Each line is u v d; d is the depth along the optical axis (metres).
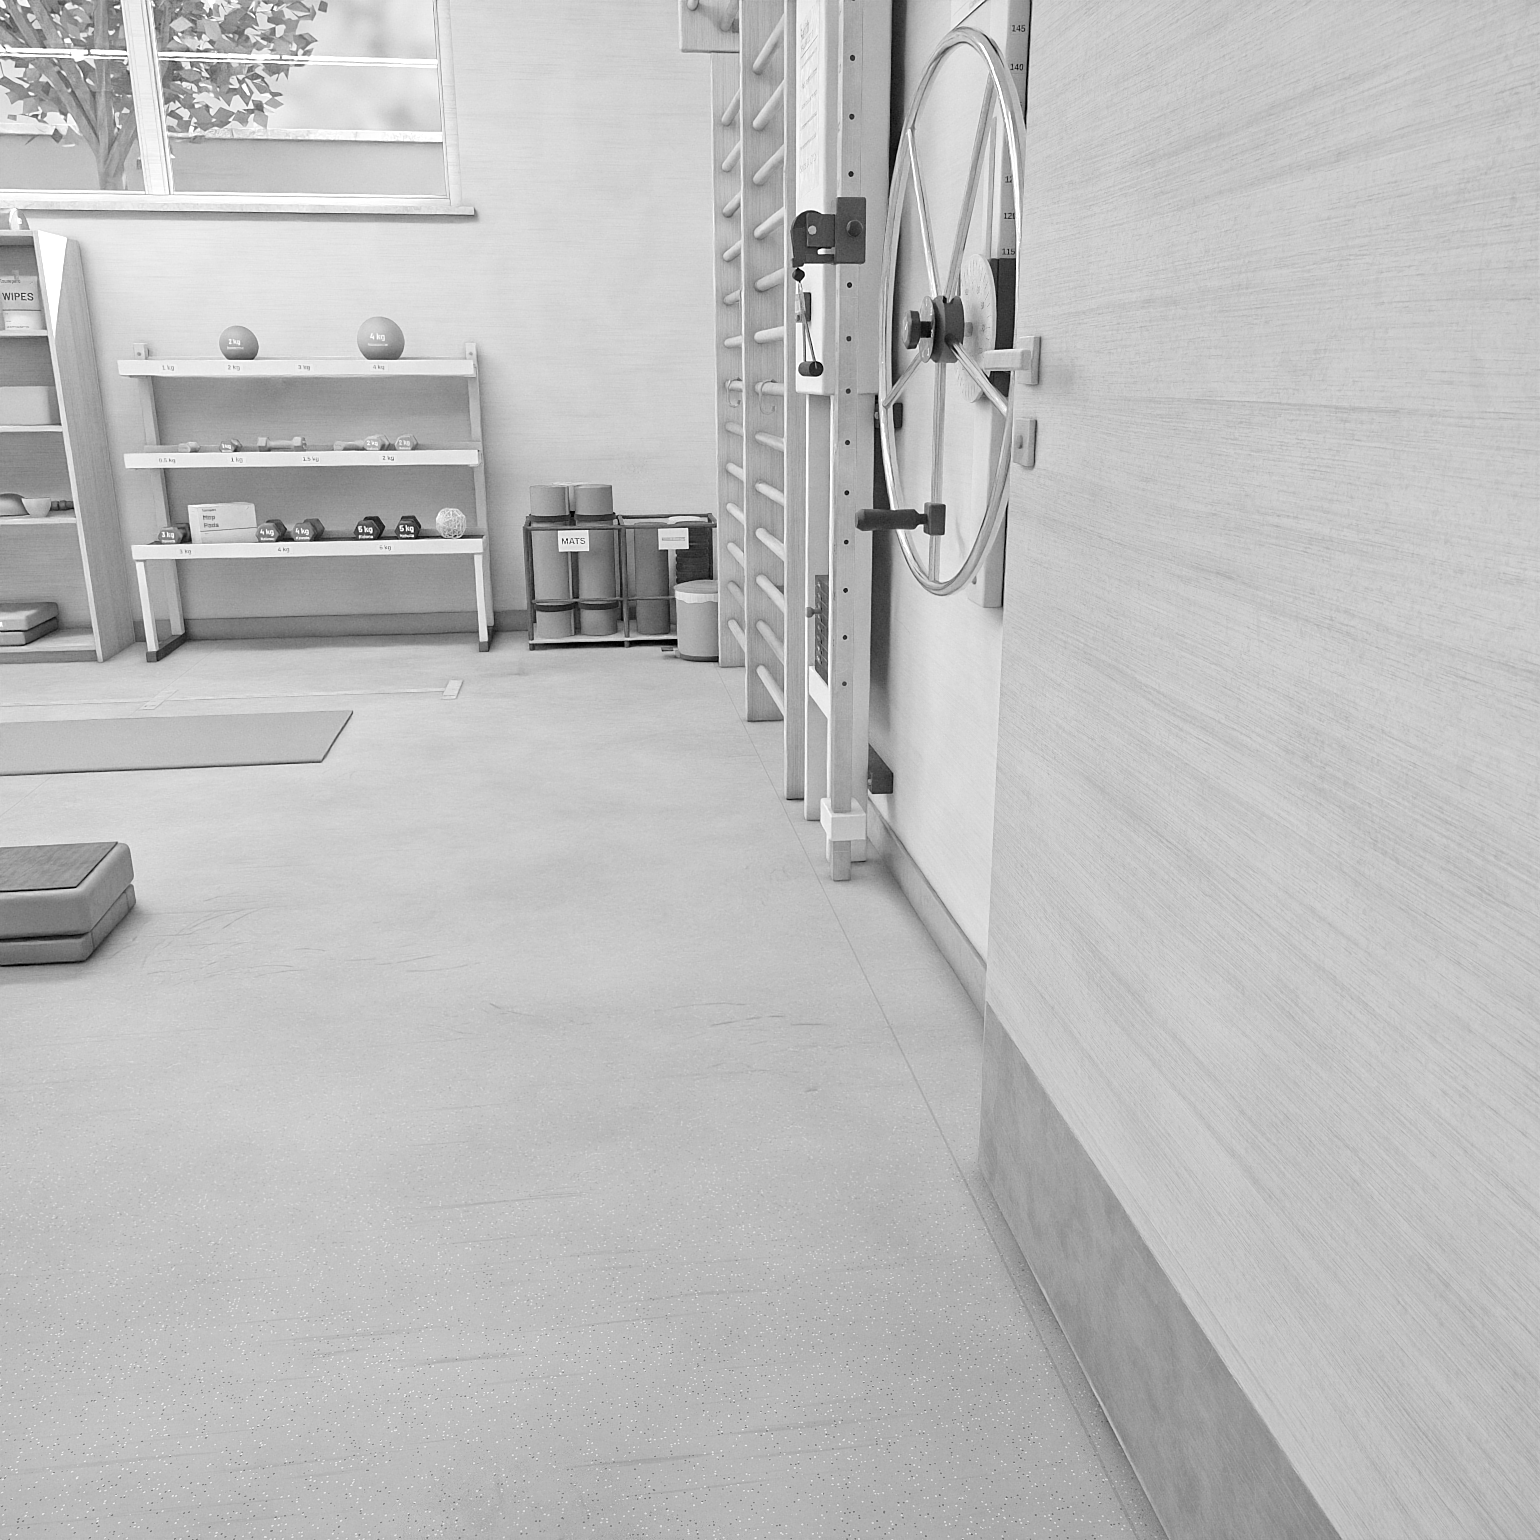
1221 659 1.102
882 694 3.081
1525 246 0.732
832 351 2.754
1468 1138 0.814
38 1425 1.445
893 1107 2.063
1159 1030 1.257
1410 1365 0.883
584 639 5.464
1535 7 0.716
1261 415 1.021
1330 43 0.908
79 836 3.280
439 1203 1.828
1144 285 1.218
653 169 5.416
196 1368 1.527
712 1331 1.583
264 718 4.352
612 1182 1.875
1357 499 0.900
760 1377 1.511
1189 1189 1.207
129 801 3.547
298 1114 2.049
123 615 5.504
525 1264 1.703
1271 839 1.034
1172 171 1.152
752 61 3.778
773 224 3.561
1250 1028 1.081
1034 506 1.537
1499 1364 0.794
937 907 2.623
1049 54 1.428
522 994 2.441
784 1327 1.590
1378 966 0.900
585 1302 1.633
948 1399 1.478
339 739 4.140
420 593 5.767
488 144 5.304
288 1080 2.147
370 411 5.527
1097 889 1.397
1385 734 0.880
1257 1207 1.082
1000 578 2.155
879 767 3.040
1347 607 0.917
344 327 5.421
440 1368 1.526
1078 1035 1.471
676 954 2.607
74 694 4.729
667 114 5.365
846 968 2.544
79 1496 1.353
